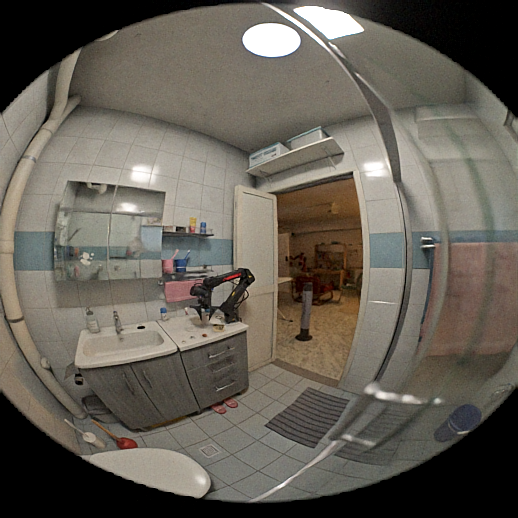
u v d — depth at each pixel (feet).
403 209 2.392
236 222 3.982
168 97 2.006
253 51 0.895
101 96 1.190
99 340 1.796
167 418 1.516
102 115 1.684
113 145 2.181
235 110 2.820
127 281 2.690
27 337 0.804
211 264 4.079
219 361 2.560
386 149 1.517
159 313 3.091
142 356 1.634
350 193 8.502
